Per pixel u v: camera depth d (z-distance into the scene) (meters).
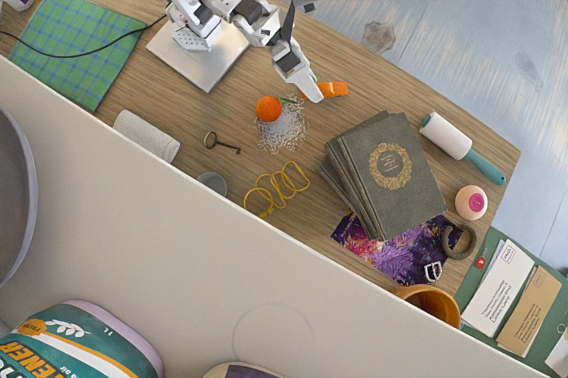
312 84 0.491
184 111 0.687
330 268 0.267
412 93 0.697
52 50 0.681
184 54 0.680
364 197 0.574
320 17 1.645
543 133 1.633
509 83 1.645
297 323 0.264
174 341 0.262
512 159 0.693
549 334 0.730
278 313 0.265
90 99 0.659
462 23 1.660
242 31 0.451
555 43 1.670
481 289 0.730
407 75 0.699
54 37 0.683
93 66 0.680
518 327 0.725
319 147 0.687
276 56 0.467
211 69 0.679
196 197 0.269
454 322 0.556
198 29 0.570
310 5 0.442
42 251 0.264
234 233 0.268
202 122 0.686
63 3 0.688
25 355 0.156
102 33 0.685
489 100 1.636
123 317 0.262
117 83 0.688
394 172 0.575
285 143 0.686
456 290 0.674
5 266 0.234
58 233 0.265
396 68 0.699
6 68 0.273
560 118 1.641
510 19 1.670
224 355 0.262
